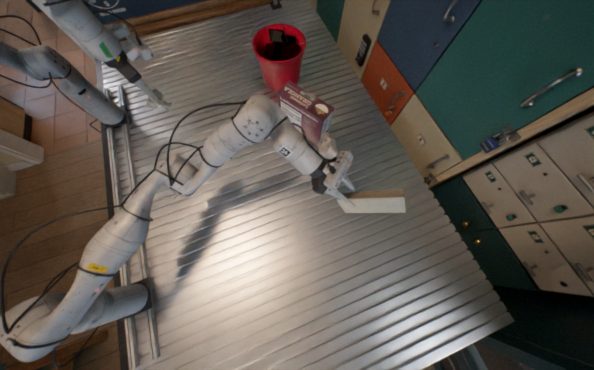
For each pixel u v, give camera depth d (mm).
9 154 1701
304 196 858
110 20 1180
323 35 1176
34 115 2069
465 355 964
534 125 569
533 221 806
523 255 883
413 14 799
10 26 2514
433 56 779
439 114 837
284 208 853
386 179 893
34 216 1725
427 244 802
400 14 854
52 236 1669
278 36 905
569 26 457
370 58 1122
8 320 408
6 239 1663
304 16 1232
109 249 470
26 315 417
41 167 1876
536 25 504
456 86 735
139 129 974
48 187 1810
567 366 570
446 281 747
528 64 540
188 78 1077
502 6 550
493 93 635
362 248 798
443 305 721
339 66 1097
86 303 462
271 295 736
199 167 906
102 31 493
